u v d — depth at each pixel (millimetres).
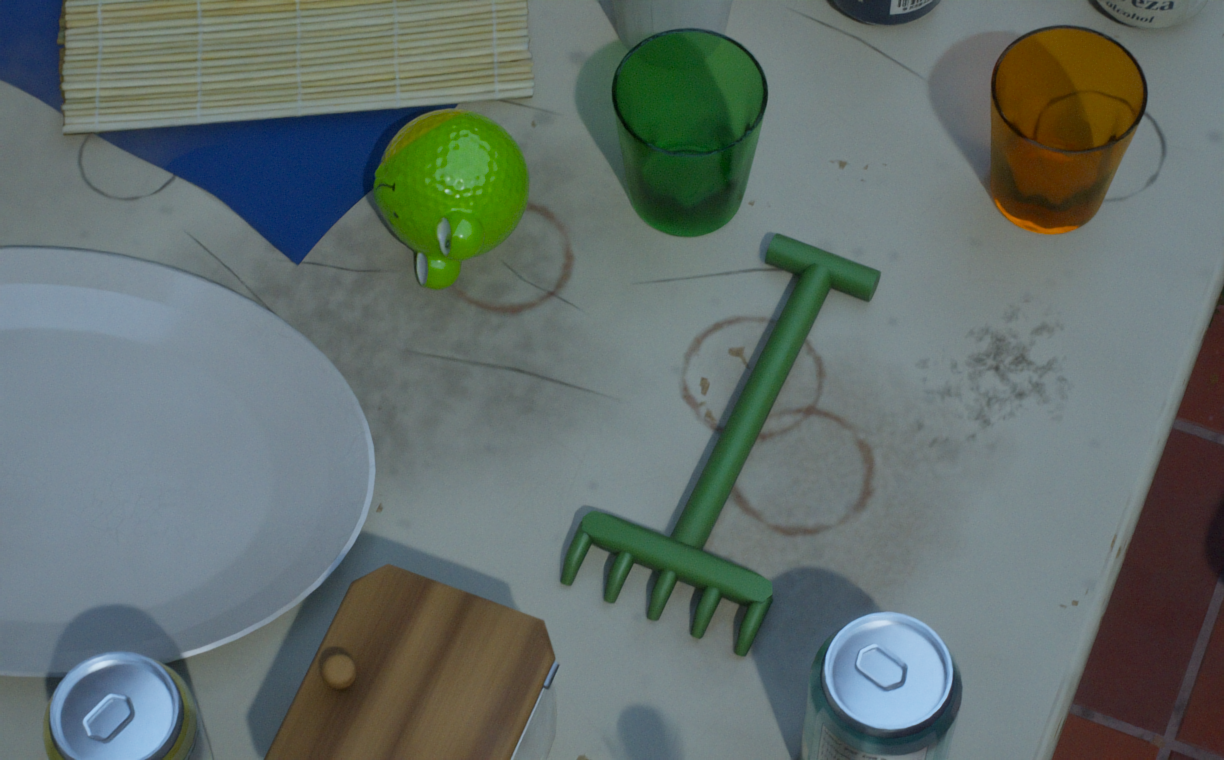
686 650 1452
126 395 1511
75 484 1488
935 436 1506
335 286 1548
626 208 1570
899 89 1605
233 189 1574
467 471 1498
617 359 1528
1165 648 2213
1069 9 1629
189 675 1446
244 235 1563
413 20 1616
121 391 1512
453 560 1475
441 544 1479
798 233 1563
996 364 1526
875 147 1588
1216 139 1590
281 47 1606
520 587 1468
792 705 1438
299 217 1567
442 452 1503
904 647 1330
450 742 1327
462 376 1523
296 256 1556
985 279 1549
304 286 1548
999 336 1533
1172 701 2193
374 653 1347
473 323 1538
